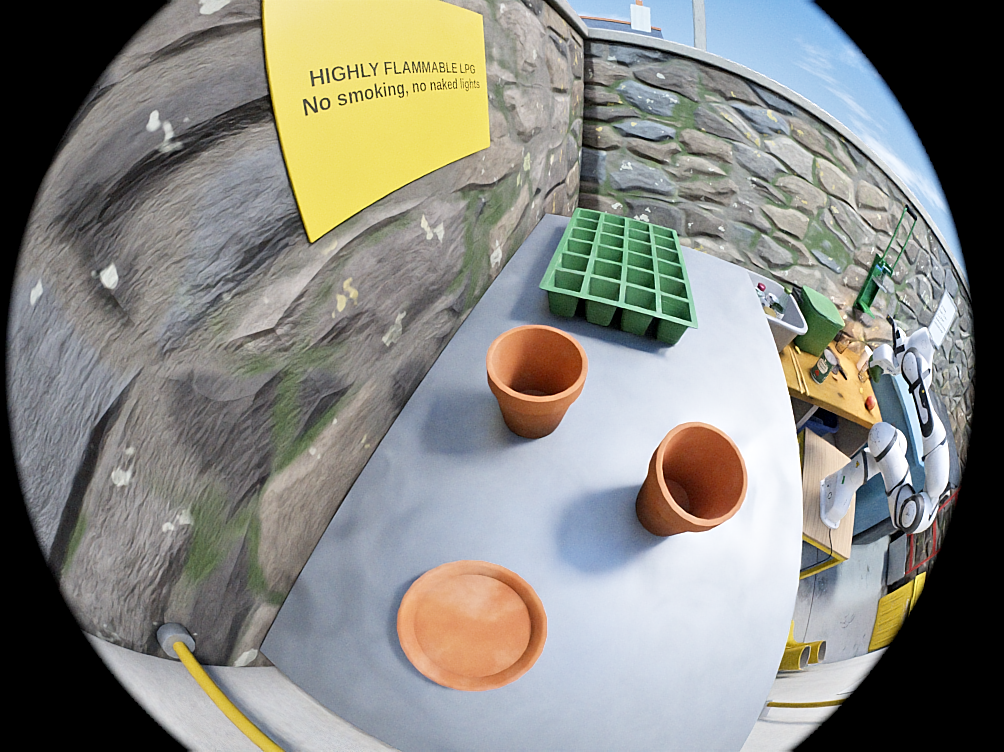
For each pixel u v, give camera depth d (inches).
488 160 14.76
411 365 14.03
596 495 10.87
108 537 1.99
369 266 9.71
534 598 8.06
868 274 21.90
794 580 6.40
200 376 4.99
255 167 4.69
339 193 7.29
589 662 6.71
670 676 5.62
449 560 9.58
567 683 6.26
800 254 30.28
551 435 12.73
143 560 2.88
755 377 13.82
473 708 5.78
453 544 9.98
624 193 40.32
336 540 9.92
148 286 3.25
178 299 4.06
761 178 27.12
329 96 5.33
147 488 3.51
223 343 5.48
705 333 16.28
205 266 4.49
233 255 5.11
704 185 33.17
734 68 17.25
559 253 18.49
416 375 14.68
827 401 26.04
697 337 16.08
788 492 9.22
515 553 9.68
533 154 20.65
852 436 28.86
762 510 9.09
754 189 28.96
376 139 7.59
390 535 10.18
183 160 2.93
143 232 2.74
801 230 27.82
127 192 1.99
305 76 4.34
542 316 17.60
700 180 32.98
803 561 34.86
